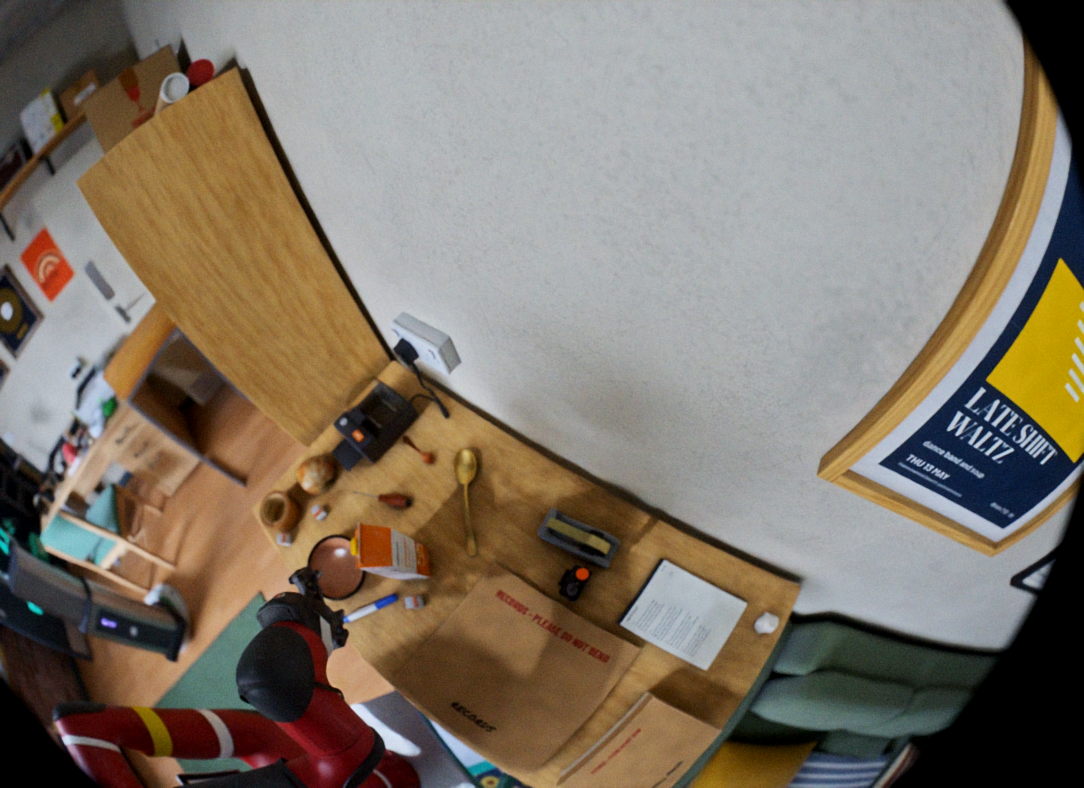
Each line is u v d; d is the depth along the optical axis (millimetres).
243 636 1185
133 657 912
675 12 151
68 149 1016
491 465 794
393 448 865
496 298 511
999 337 80
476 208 404
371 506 770
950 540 159
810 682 342
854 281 180
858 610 391
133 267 455
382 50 307
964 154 68
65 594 504
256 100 553
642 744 300
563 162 291
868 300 177
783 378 277
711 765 373
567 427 661
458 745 676
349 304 903
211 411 2284
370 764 185
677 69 179
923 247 123
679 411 416
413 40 278
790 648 500
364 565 509
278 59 416
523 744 372
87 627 524
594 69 214
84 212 1212
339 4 282
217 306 627
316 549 656
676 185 240
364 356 1003
